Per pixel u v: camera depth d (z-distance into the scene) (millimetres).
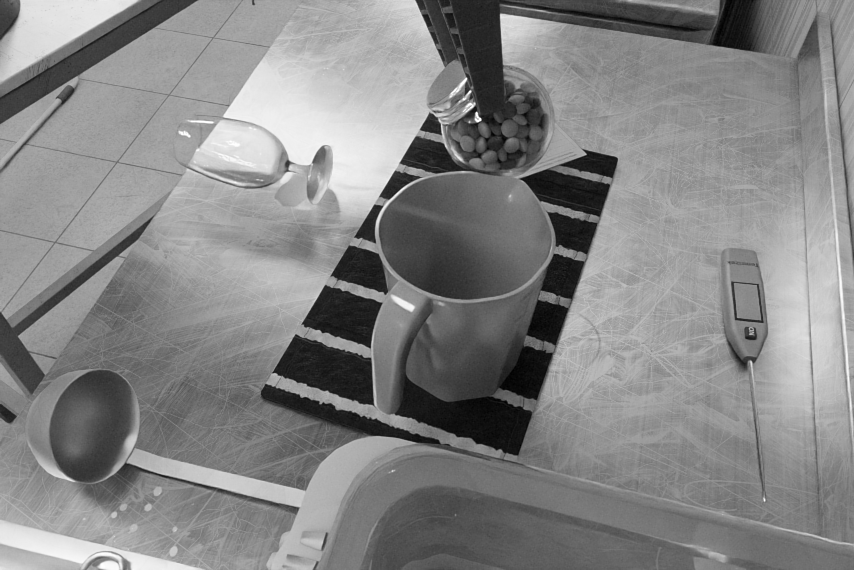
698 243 720
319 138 810
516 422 597
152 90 2278
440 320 511
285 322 660
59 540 521
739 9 1522
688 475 574
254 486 557
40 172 2056
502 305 499
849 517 504
